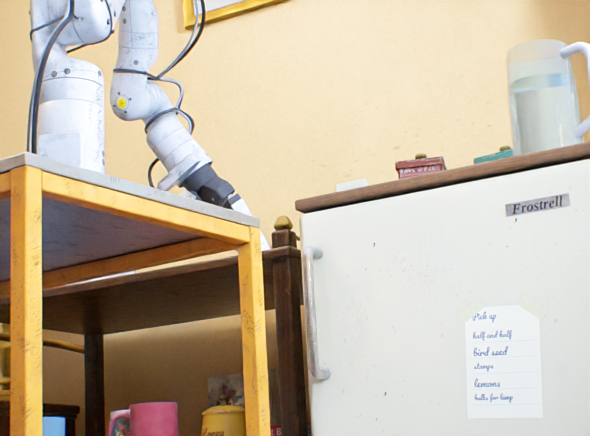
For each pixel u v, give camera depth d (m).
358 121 2.326
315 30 2.418
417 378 1.612
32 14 1.576
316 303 1.713
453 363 1.589
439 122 2.235
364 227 1.697
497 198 1.601
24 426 1.215
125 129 2.626
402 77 2.294
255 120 2.452
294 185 2.374
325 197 1.737
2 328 2.475
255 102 2.460
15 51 2.848
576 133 1.661
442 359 1.598
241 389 2.159
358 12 2.373
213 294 2.088
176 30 2.605
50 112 1.536
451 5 2.269
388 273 1.664
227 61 2.517
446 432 1.576
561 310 1.528
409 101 2.276
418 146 2.249
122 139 2.625
